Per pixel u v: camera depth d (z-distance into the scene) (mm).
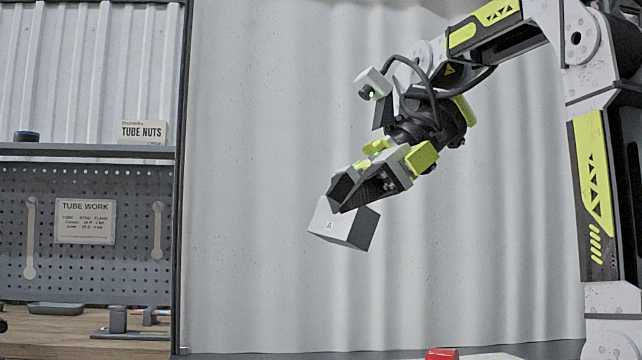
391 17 1309
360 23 1294
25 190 1797
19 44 1896
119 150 1697
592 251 390
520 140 1330
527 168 1332
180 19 1997
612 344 362
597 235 386
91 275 1808
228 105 1219
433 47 613
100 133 1911
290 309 1199
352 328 1221
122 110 1930
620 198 424
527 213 1320
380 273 1241
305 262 1217
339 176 650
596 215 386
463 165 1303
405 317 1244
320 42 1273
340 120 1263
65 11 1930
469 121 623
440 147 626
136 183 1862
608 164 381
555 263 1325
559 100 1370
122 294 1818
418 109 641
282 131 1234
